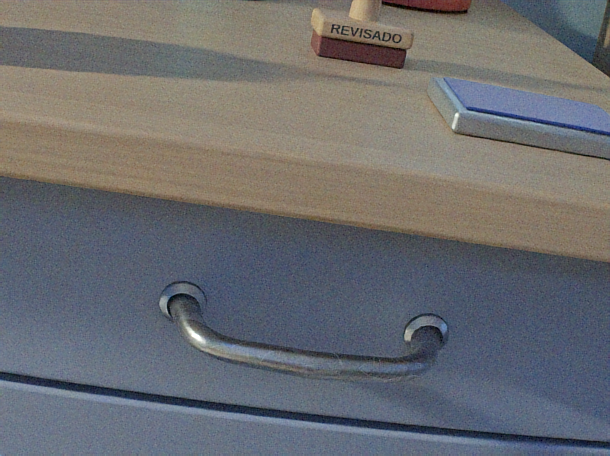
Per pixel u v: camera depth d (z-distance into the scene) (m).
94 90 0.415
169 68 0.472
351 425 0.465
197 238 0.420
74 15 0.552
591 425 0.471
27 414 0.450
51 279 0.423
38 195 0.408
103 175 0.380
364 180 0.387
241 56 0.522
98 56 0.471
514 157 0.434
